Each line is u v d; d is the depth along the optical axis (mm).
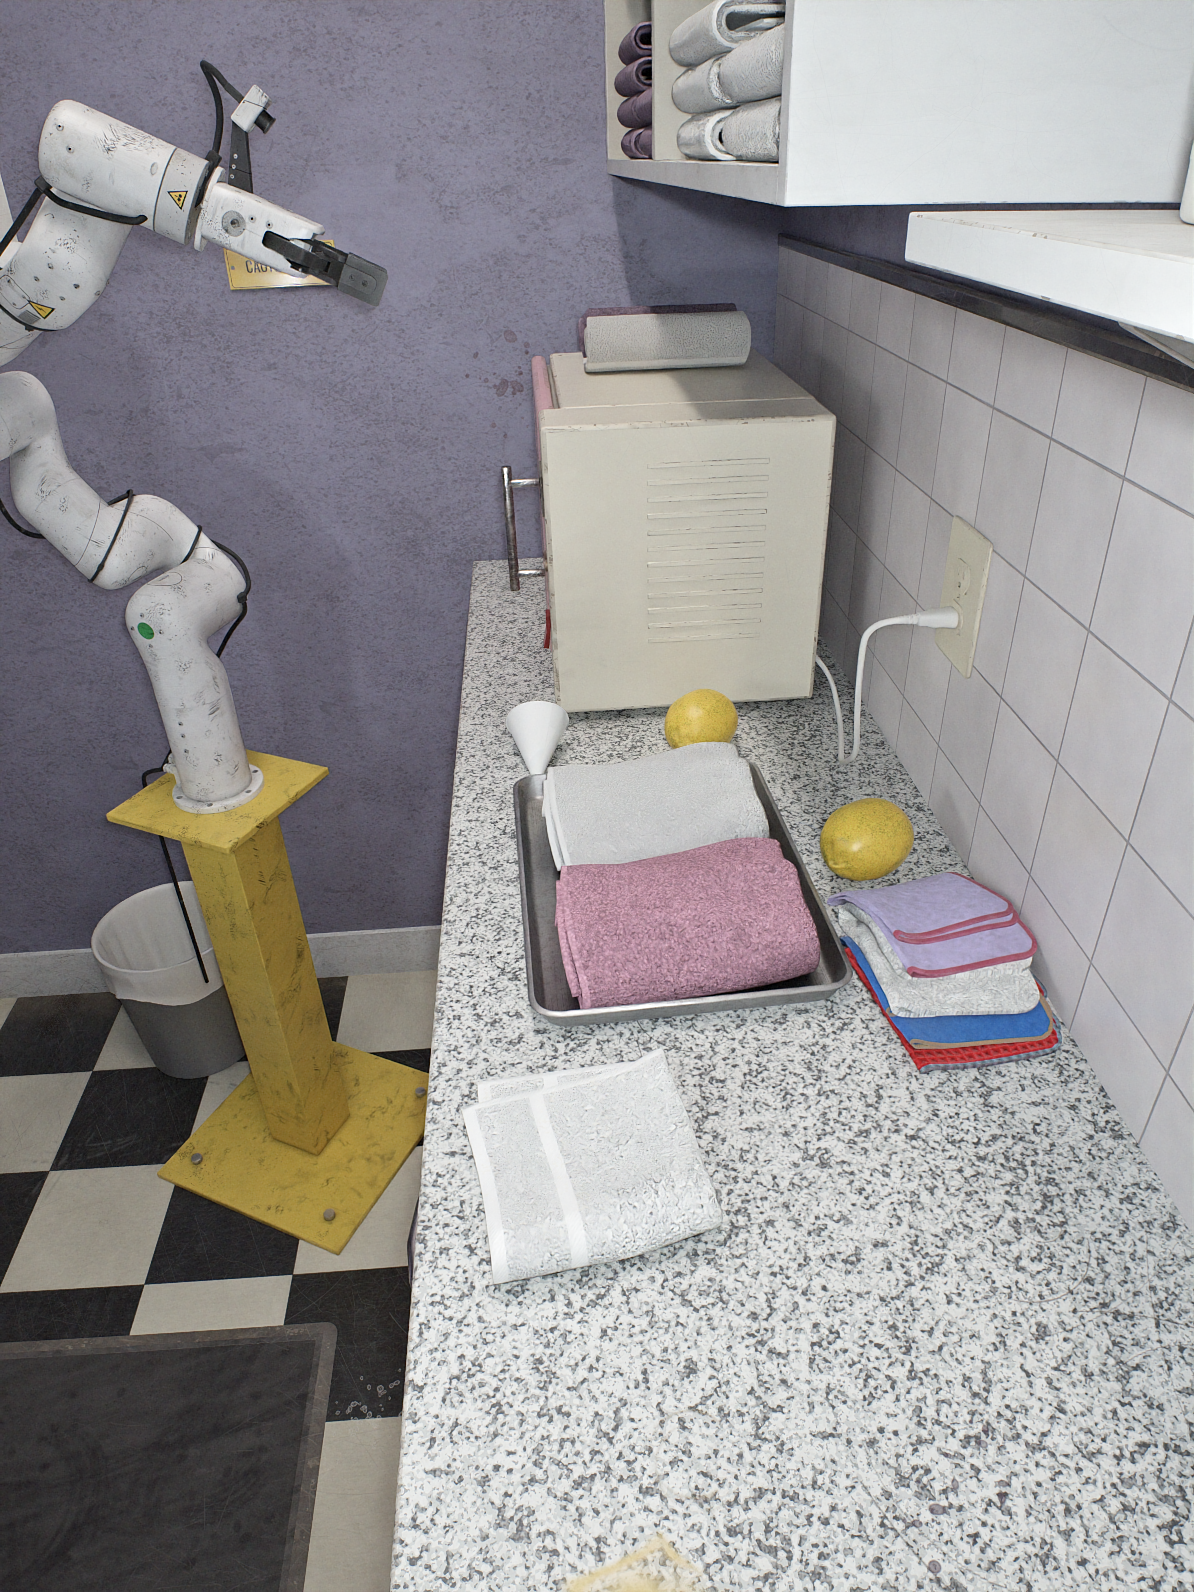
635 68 1140
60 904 2052
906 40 468
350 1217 1676
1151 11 467
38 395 1202
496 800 1088
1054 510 756
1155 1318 589
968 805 953
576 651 1174
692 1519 510
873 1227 649
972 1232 643
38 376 1526
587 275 1514
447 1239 651
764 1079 756
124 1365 1473
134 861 2010
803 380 1418
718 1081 756
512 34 1345
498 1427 551
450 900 946
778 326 1534
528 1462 536
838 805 1062
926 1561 490
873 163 496
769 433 1058
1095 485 697
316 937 2135
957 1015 784
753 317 1563
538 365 1349
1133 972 690
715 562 1127
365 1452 1374
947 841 1003
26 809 1928
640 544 1112
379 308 1516
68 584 1703
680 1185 637
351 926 2138
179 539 1331
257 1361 1477
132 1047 2026
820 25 463
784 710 1241
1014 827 860
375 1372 1468
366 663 1823
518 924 915
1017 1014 784
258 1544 1272
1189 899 622
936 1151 697
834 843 922
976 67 476
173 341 1517
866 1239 642
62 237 898
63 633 1748
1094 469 696
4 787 1899
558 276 1512
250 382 1557
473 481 1666
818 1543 499
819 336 1326
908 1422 547
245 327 1515
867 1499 515
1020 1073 752
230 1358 1481
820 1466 529
